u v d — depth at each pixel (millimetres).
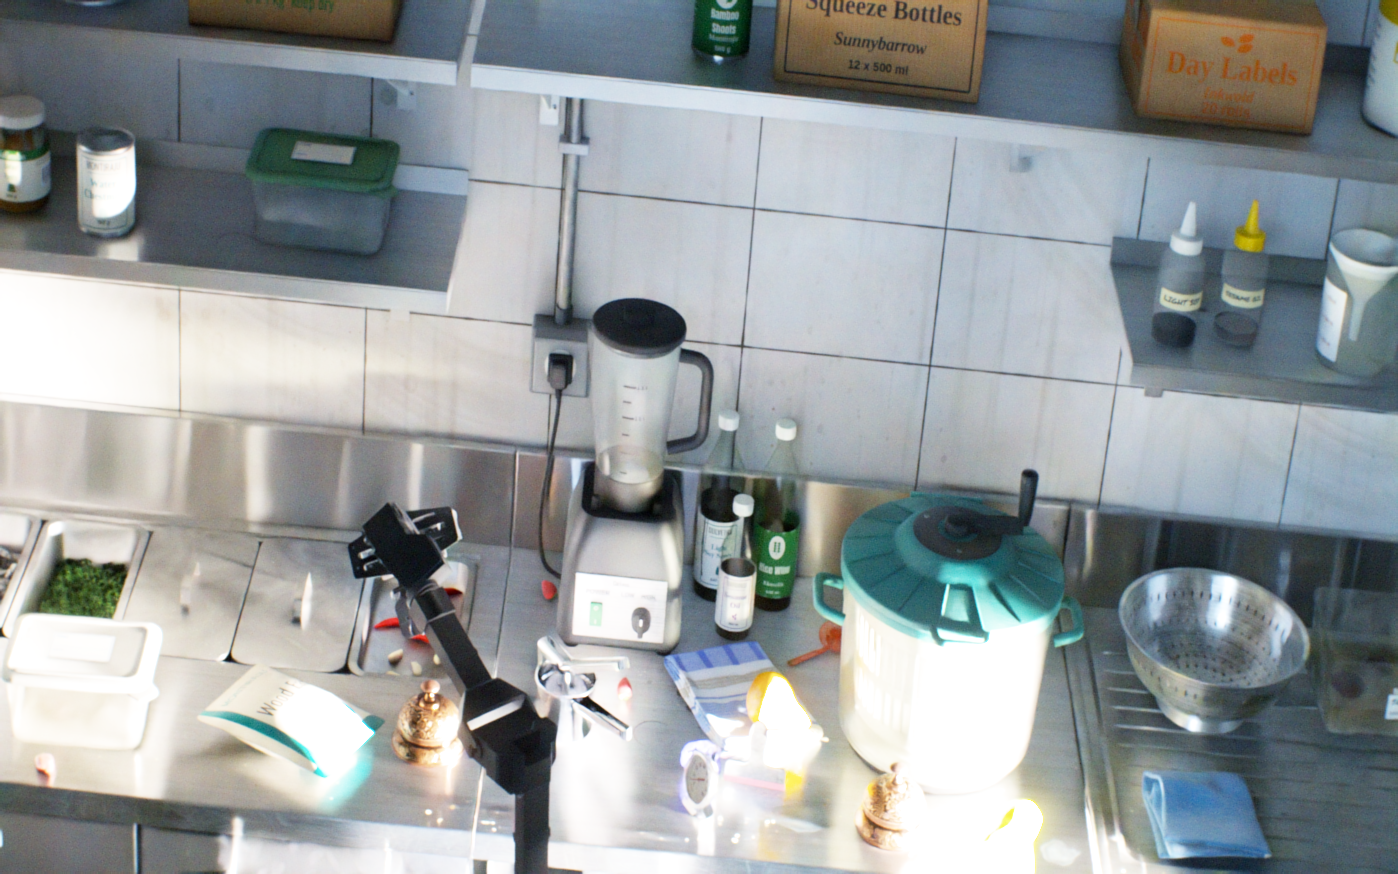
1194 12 3753
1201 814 3940
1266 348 3988
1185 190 4131
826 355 4260
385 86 4101
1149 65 3781
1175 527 4337
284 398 4317
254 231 4002
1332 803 4031
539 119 4108
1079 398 4277
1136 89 3824
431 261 3973
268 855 3829
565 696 3937
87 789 3785
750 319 4239
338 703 3915
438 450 4319
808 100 3769
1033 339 4239
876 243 4181
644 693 4095
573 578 4117
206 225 4004
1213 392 3930
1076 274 4192
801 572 4389
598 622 4129
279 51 3760
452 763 3912
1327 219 4143
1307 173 3789
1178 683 4060
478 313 4248
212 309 4258
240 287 3906
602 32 3890
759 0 4021
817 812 3896
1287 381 3920
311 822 3789
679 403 4301
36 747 3851
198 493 4363
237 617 4160
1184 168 4117
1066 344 4241
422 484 4345
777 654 4210
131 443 4330
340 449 4323
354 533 4381
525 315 4247
